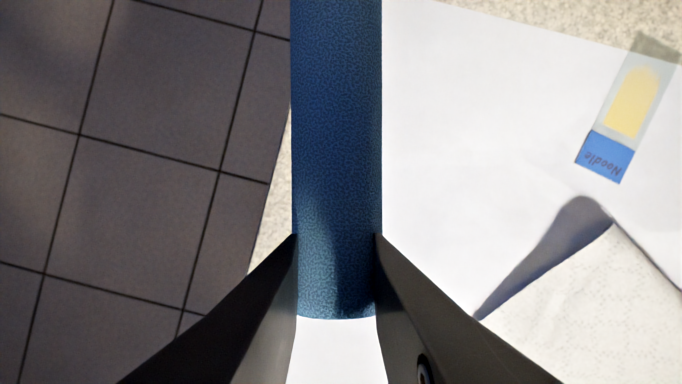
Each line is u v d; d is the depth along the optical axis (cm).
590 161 28.4
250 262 29.0
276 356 10.1
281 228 28.8
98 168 115.1
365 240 12.2
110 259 115.3
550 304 27.4
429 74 28.6
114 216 115.2
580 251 26.8
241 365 7.9
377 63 12.6
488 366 7.7
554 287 27.4
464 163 28.6
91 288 115.5
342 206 12.0
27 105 115.1
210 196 115.0
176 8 114.6
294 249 11.6
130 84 114.9
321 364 28.8
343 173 12.0
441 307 9.2
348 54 12.1
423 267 28.7
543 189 28.6
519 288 28.7
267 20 114.5
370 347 28.8
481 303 28.7
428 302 9.4
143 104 114.9
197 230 115.1
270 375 9.8
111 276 115.4
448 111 28.6
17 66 115.1
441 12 28.6
